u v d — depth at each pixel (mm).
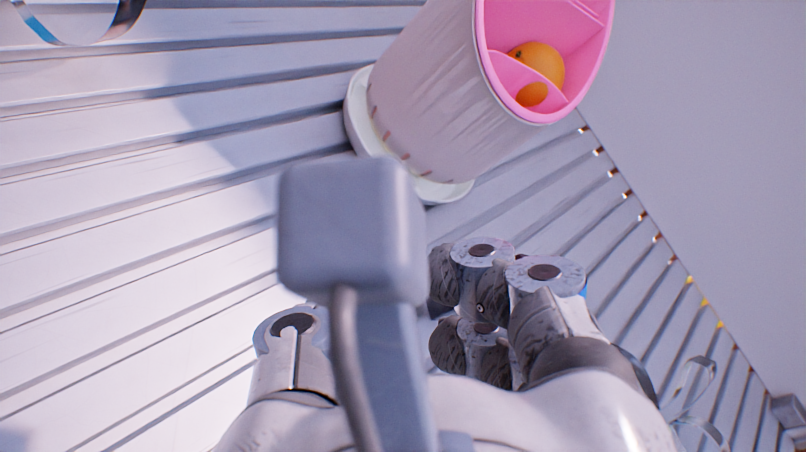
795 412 693
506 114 375
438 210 477
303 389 150
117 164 316
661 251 724
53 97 311
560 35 416
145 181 322
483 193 531
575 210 630
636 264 686
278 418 123
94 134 316
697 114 680
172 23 389
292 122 417
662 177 727
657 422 117
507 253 178
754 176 664
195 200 337
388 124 414
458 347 193
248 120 393
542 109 422
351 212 70
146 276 298
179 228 322
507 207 568
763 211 670
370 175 70
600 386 115
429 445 94
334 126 444
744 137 658
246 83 420
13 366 244
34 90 306
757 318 712
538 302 150
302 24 478
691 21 653
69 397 252
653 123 713
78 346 263
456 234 497
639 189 750
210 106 376
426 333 404
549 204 599
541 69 404
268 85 419
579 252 592
